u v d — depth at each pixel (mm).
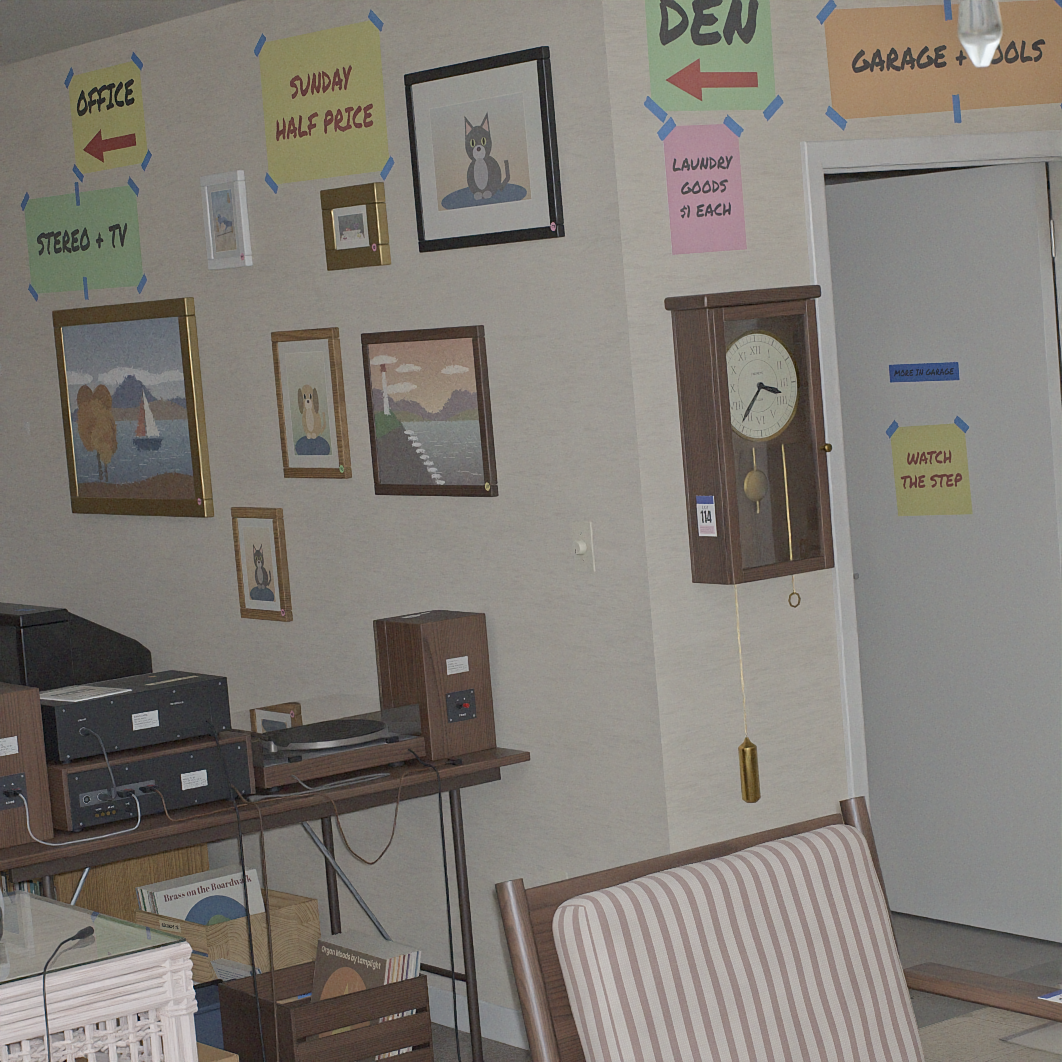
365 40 6541
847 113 6228
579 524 6076
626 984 4112
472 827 6574
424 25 6338
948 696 7244
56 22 7097
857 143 6226
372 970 6225
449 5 6248
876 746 7494
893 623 7381
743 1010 4208
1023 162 6635
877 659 7449
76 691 5920
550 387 6111
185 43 7231
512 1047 6515
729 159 6019
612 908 4133
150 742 5868
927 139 6358
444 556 6533
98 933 3779
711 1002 4180
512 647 6350
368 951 6273
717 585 6026
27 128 8029
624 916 4137
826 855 4386
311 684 7100
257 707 7341
